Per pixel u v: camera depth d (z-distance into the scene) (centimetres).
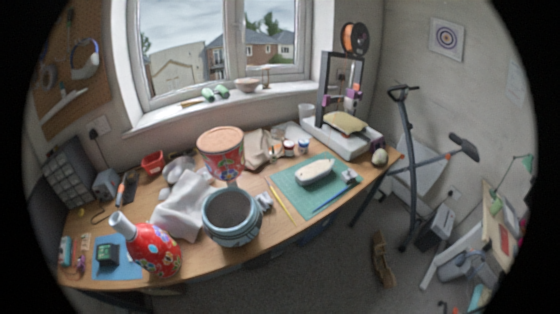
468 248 49.9
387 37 95.0
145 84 59.7
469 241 37.9
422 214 107.5
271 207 45.9
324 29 81.3
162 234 26.8
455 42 42.5
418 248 82.8
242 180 54.9
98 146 40.1
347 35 48.3
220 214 40.7
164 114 61.1
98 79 29.2
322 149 70.6
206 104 67.3
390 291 62.4
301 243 98.9
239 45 76.7
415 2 52.8
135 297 42.2
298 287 77.7
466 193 63.1
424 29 61.3
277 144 70.0
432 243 70.1
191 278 26.9
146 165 49.1
